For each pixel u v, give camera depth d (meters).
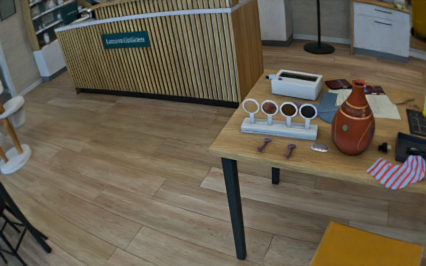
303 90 1.127
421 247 0.774
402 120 0.949
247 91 2.562
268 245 1.466
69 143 2.552
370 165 0.803
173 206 1.786
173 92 2.750
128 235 1.639
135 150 2.314
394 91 1.121
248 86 2.566
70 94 3.508
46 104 3.414
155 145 2.330
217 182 1.904
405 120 0.946
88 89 3.387
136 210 1.795
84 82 3.246
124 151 2.324
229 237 1.547
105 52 2.804
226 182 1.083
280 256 1.399
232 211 1.180
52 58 4.016
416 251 0.770
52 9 3.775
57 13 4.133
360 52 3.307
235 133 1.033
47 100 3.518
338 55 3.324
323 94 1.160
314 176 1.813
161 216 1.732
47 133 2.782
